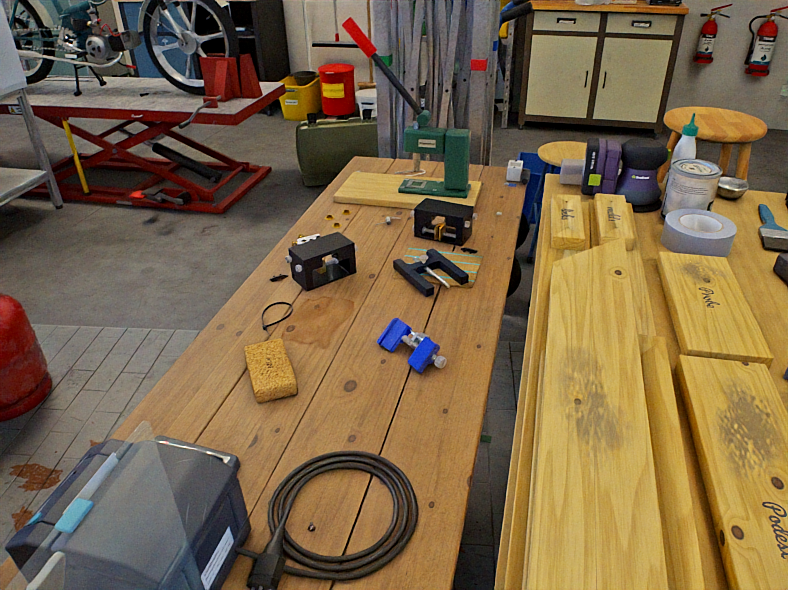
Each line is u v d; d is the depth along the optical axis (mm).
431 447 796
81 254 2863
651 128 4069
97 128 4558
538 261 1143
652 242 1199
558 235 1116
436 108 1749
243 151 4031
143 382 2075
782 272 1064
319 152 3277
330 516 708
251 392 892
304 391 892
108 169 3811
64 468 1754
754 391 791
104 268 2745
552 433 665
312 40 4668
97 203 3365
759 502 643
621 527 561
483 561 1486
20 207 3347
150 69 4728
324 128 3175
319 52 4806
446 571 646
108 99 3168
